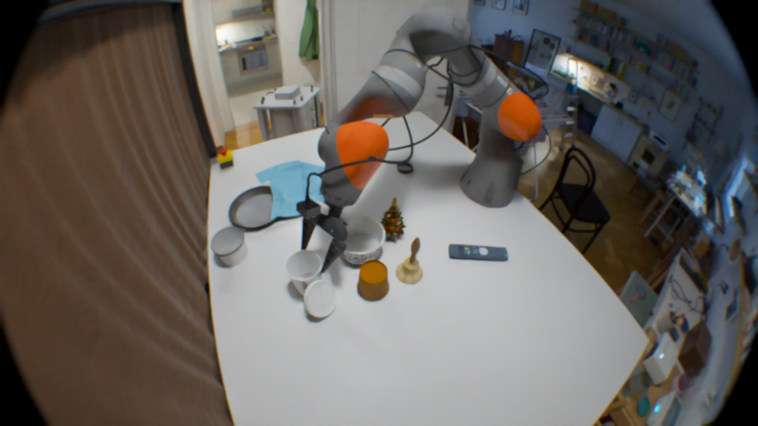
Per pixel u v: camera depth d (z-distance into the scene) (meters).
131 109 0.424
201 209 0.880
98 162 0.284
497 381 0.564
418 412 0.519
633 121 2.930
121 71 0.358
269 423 0.474
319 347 0.631
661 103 2.573
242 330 0.640
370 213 0.979
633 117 2.972
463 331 0.672
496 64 5.453
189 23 1.798
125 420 0.159
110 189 0.319
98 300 0.224
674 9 0.979
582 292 0.740
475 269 0.818
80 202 0.222
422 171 1.172
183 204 0.699
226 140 3.141
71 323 0.149
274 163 1.189
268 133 2.058
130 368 0.236
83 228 0.227
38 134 0.120
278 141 1.333
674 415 0.348
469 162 1.246
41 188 0.135
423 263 0.832
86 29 0.180
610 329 0.628
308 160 1.208
